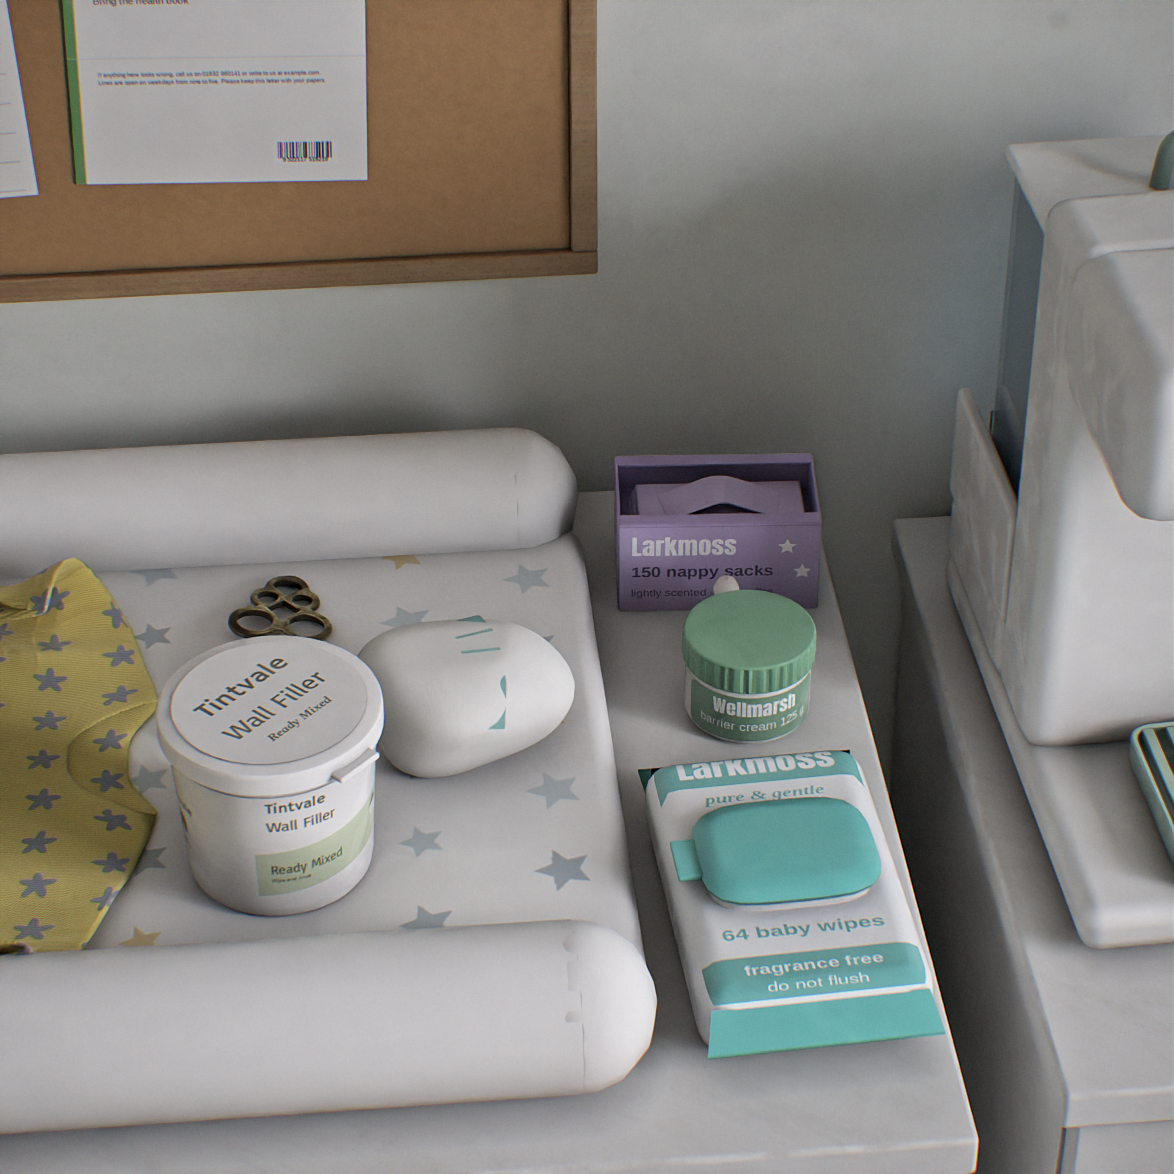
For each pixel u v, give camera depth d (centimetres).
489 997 126.0
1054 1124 141.8
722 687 147.8
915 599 165.0
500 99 153.9
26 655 149.3
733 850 135.8
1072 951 142.2
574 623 153.0
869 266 163.3
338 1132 129.1
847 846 136.0
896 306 164.9
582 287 162.4
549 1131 129.1
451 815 141.1
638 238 161.0
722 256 162.1
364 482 156.6
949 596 164.8
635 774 148.1
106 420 164.7
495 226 158.2
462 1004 125.9
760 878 134.3
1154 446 126.1
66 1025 124.8
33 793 141.7
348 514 156.4
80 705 147.1
